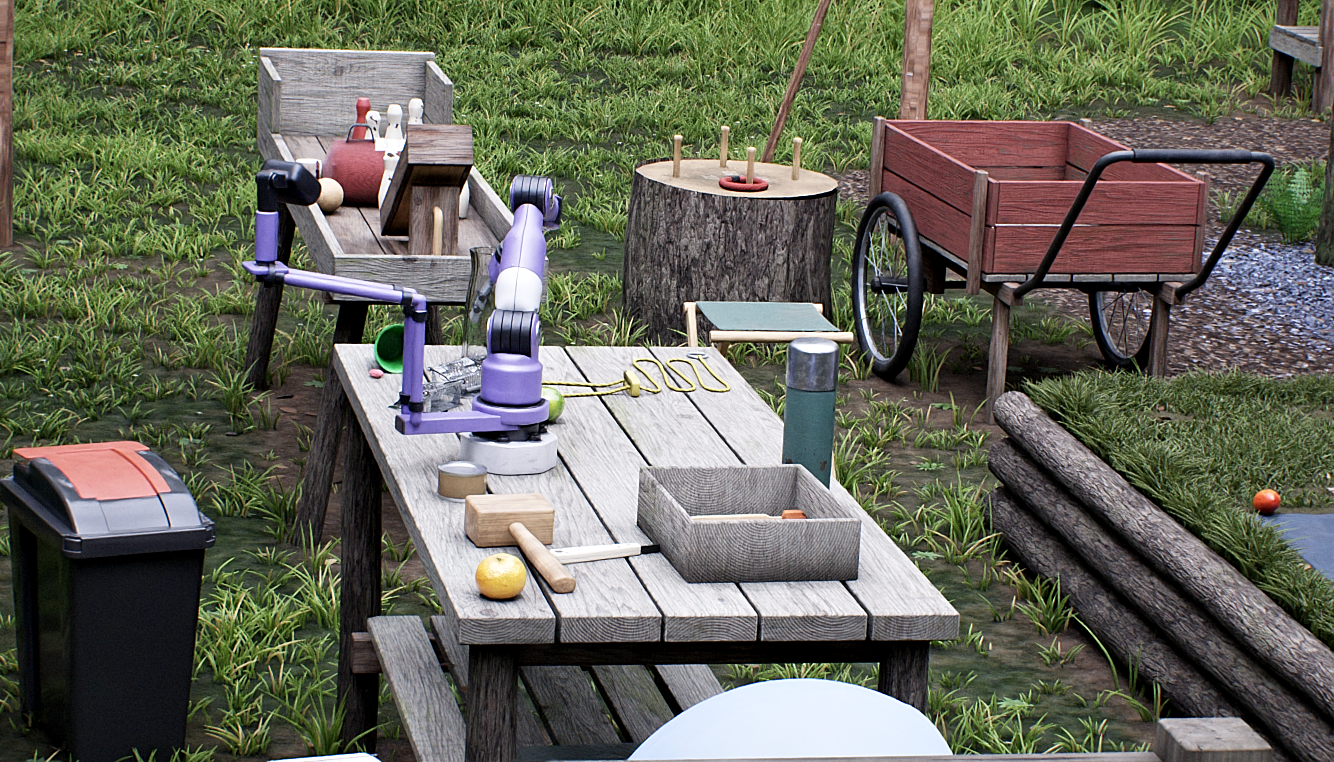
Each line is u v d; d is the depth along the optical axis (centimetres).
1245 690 636.4
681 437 570.7
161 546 606.5
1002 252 885.4
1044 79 1501.4
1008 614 738.7
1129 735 666.2
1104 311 980.0
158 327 942.4
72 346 924.6
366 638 621.7
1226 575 654.4
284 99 897.0
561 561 496.1
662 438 569.4
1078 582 728.8
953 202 907.4
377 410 577.0
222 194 1136.9
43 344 927.1
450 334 965.7
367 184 807.3
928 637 484.2
